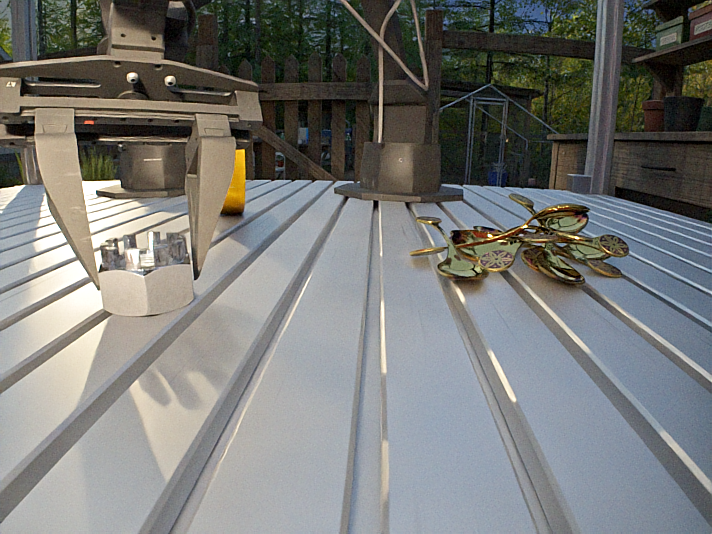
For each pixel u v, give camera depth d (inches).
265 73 85.43
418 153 24.88
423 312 8.48
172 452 4.42
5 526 3.20
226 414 5.64
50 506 3.51
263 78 85.76
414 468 4.31
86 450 4.32
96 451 4.32
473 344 7.97
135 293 7.80
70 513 3.47
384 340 7.28
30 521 3.31
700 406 5.10
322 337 7.34
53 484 3.78
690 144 35.55
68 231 7.59
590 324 7.88
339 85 83.16
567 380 5.94
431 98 24.89
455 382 5.96
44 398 5.18
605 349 6.85
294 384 5.88
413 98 24.65
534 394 5.62
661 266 12.06
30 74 7.60
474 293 9.58
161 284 8.00
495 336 7.42
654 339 7.39
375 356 7.70
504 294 9.53
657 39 63.05
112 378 5.85
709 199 33.04
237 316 8.13
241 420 5.05
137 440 4.56
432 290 9.75
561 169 70.75
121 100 8.58
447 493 3.95
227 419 5.68
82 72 8.05
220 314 8.20
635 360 6.44
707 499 3.73
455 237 12.51
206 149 8.96
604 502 3.70
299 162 88.49
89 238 7.82
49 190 7.35
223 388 5.72
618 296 9.43
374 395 6.49
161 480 4.00
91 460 4.18
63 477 3.89
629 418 5.41
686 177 36.32
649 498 3.68
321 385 5.87
